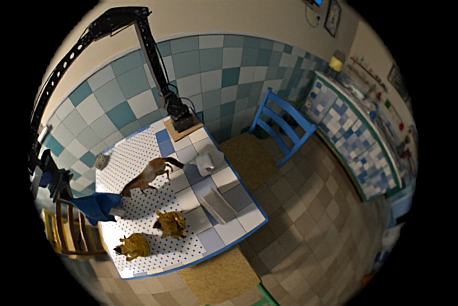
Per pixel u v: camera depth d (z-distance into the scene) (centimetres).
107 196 26.4
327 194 111.6
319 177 124.4
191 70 55.5
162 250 28.8
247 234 34.3
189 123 53.6
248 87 89.0
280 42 59.8
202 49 47.6
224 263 47.7
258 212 38.4
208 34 41.1
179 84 58.9
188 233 33.4
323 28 47.1
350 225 82.6
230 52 56.1
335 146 133.0
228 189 42.6
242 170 78.8
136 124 61.1
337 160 138.3
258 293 55.9
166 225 27.2
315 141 156.8
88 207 17.1
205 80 65.8
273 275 67.3
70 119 24.7
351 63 115.6
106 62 24.1
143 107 56.2
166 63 44.6
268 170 78.9
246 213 38.2
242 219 37.1
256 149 87.6
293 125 140.6
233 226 35.7
